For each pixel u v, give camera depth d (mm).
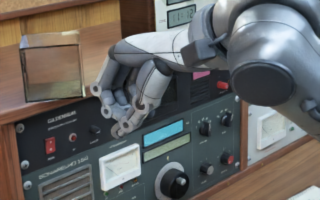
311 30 463
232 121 1129
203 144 1081
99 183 919
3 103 778
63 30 1182
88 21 1226
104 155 913
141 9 965
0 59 984
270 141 1225
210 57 460
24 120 794
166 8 980
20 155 803
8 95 808
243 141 1160
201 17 536
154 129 978
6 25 1090
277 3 463
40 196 839
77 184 886
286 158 1270
